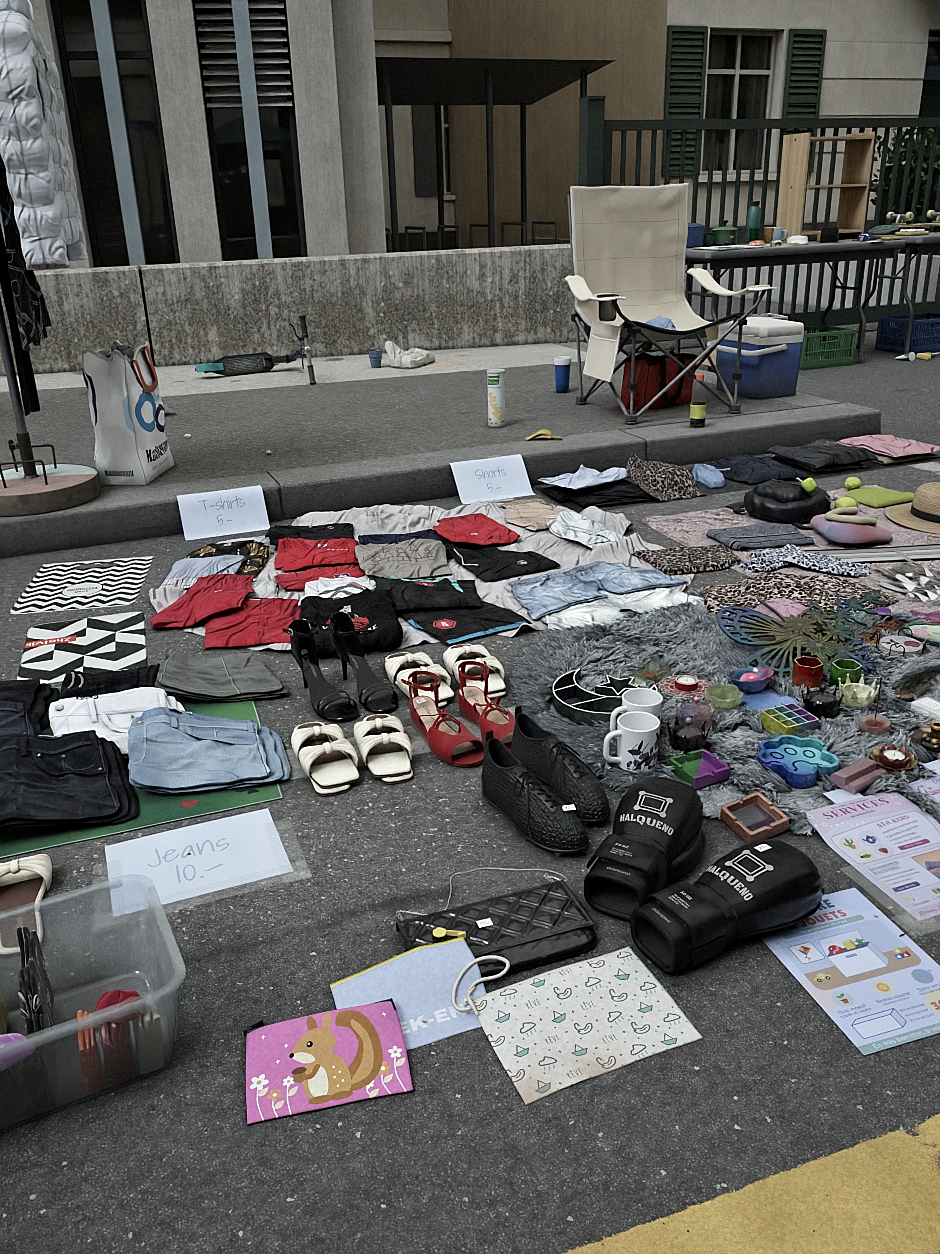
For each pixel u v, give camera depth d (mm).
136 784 1933
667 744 2023
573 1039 1360
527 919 1555
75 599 2977
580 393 4846
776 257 5928
